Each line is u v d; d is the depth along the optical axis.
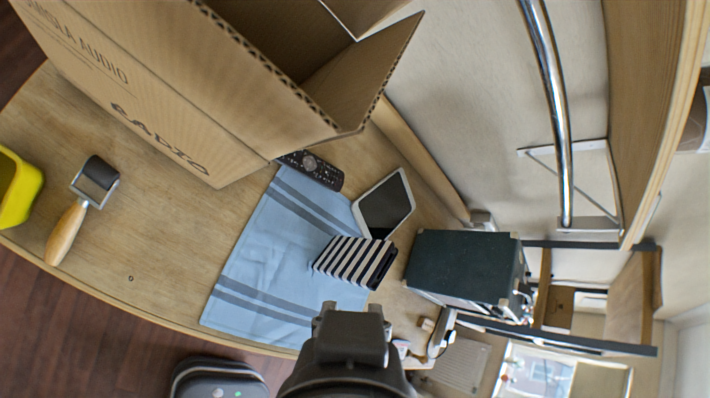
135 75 0.115
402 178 0.648
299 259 0.440
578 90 0.306
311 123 0.094
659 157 0.136
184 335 0.943
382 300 0.596
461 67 0.394
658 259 0.425
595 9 0.186
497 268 0.470
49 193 0.175
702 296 0.497
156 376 0.809
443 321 0.807
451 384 1.890
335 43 0.236
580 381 1.251
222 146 0.169
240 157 0.174
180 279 0.298
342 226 0.512
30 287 0.475
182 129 0.171
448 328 0.802
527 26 0.150
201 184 0.327
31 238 0.155
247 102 0.098
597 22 0.199
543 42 0.151
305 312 0.442
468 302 0.560
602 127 0.331
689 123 0.109
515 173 0.579
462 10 0.297
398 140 0.617
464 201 0.818
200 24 0.061
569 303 0.637
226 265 0.348
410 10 0.333
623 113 0.221
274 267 0.405
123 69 0.112
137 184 0.262
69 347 0.554
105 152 0.229
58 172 0.183
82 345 0.598
